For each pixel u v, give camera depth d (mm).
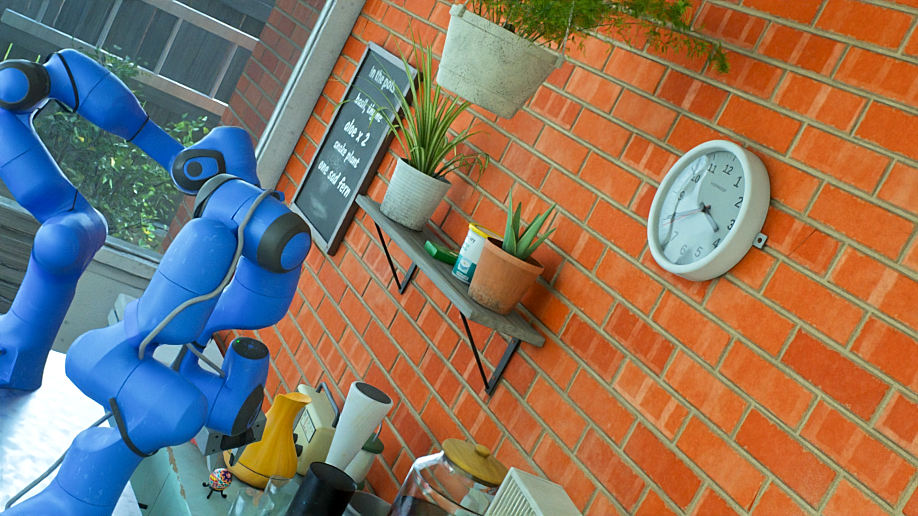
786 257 1903
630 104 2404
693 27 2109
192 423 1925
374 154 3309
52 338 2588
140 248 3999
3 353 2536
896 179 1766
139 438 1929
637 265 2216
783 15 2104
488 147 2835
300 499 2324
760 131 2052
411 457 2657
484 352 2546
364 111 3493
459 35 2107
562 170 2539
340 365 3103
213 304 1943
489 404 2463
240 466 2591
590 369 2228
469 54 2093
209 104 6059
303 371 3281
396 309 2949
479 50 2082
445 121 2712
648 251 2198
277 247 1929
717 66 2093
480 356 2561
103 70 2509
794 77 2026
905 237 1716
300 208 3656
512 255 2375
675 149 2236
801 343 1813
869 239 1771
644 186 2274
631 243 2248
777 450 1781
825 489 1684
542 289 2444
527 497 1871
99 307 3897
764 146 2033
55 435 2450
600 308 2260
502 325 2325
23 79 2419
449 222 2871
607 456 2099
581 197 2439
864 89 1881
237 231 1961
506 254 2336
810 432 1740
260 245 1938
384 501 2516
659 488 1967
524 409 2354
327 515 2312
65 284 2522
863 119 1862
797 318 1840
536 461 2266
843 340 1748
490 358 2519
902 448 1603
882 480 1610
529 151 2675
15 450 2315
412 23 3464
